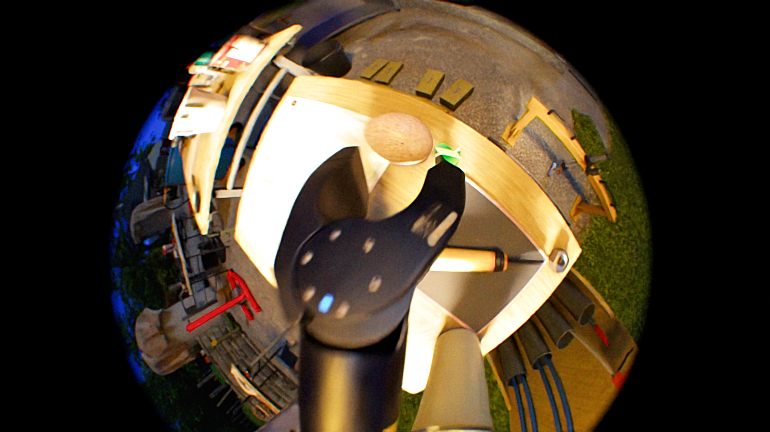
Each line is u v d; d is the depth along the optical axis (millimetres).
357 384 62
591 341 213
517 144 582
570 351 300
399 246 70
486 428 75
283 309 65
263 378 2101
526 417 271
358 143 196
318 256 72
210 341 1825
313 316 74
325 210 93
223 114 167
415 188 194
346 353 68
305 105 196
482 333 217
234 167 336
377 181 206
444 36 361
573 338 321
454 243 196
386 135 133
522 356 552
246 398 1457
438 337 237
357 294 65
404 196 201
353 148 107
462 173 93
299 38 480
